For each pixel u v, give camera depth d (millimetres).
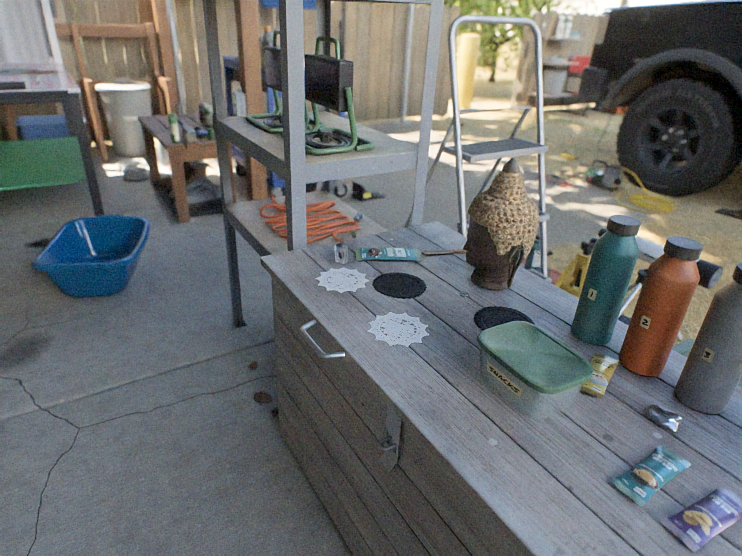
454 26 1602
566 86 6833
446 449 703
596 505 633
